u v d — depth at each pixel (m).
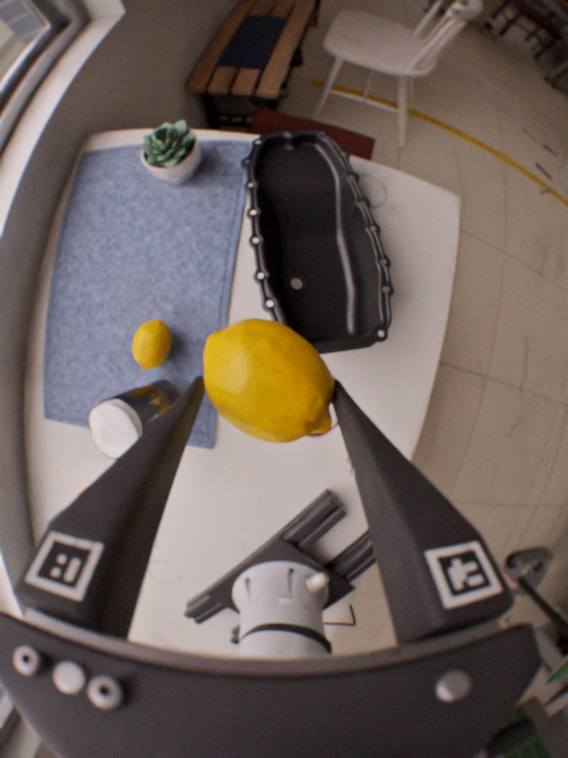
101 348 0.440
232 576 0.455
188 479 0.477
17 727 0.267
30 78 0.232
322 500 0.467
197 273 0.427
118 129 0.484
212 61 0.613
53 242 0.415
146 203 0.408
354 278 0.419
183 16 0.394
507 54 0.862
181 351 0.443
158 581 0.510
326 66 0.974
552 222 1.093
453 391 1.219
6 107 0.237
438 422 1.238
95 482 0.078
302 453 0.472
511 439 1.261
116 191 0.402
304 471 0.477
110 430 0.287
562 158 0.931
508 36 0.800
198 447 0.465
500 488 1.299
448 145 1.046
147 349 0.392
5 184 0.299
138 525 0.071
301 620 0.346
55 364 0.442
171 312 0.435
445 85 0.974
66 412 0.454
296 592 0.400
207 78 0.628
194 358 0.445
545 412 1.246
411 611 0.053
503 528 1.341
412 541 0.064
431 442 1.250
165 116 0.641
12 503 0.451
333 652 1.452
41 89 0.267
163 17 0.340
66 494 0.481
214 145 0.395
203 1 0.402
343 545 0.499
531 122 0.983
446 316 0.444
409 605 0.054
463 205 1.096
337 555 0.499
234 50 0.604
